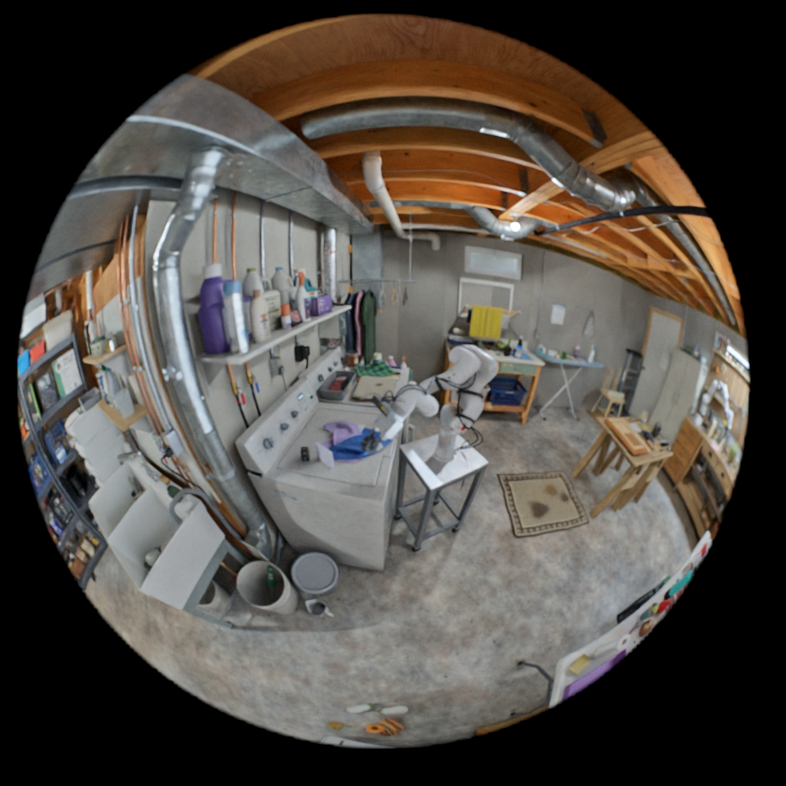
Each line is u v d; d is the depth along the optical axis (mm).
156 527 661
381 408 809
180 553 523
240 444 837
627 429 1233
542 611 689
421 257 2596
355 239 2305
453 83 212
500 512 1583
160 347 530
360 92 274
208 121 141
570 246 1780
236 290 592
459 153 851
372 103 374
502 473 1991
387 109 394
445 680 403
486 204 1266
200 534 686
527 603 796
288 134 428
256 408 1104
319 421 1299
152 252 396
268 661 446
